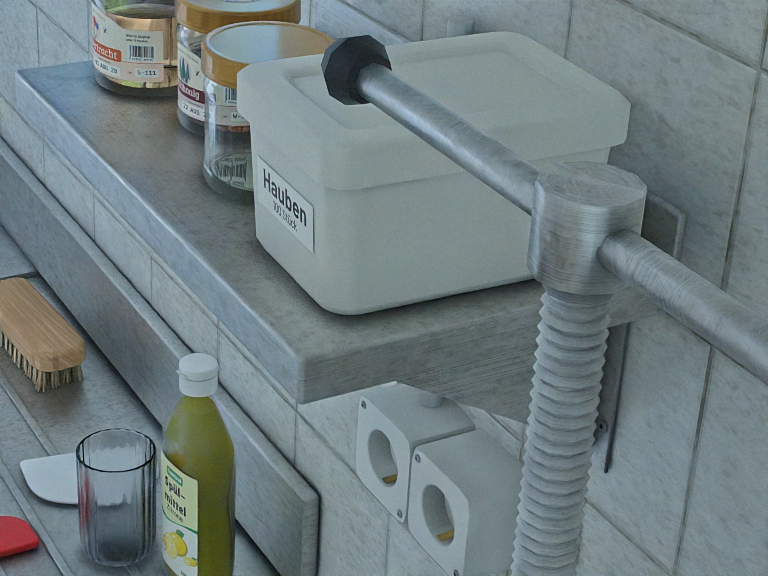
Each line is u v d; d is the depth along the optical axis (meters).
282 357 0.731
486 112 0.738
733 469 0.854
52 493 1.464
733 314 0.448
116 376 1.658
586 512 0.983
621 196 0.491
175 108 0.959
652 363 0.897
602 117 0.753
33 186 1.794
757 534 0.847
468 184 0.739
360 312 0.748
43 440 1.545
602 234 0.488
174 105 0.963
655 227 0.814
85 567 1.386
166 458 1.320
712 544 0.882
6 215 1.899
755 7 0.773
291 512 1.333
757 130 0.788
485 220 0.755
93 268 1.657
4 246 1.883
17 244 1.882
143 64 0.960
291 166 0.743
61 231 1.727
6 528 1.411
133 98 0.970
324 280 0.740
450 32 0.972
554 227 0.492
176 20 0.907
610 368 0.926
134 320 1.579
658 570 0.930
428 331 0.746
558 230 0.491
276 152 0.755
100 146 0.905
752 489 0.843
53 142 0.960
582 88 0.773
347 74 0.602
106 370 1.667
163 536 1.365
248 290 0.767
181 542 1.336
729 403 0.846
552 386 0.523
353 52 0.603
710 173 0.824
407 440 1.059
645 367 0.903
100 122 0.935
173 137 0.922
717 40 0.801
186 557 1.338
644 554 0.939
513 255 0.774
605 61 0.882
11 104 1.856
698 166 0.831
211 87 0.906
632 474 0.934
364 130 0.712
